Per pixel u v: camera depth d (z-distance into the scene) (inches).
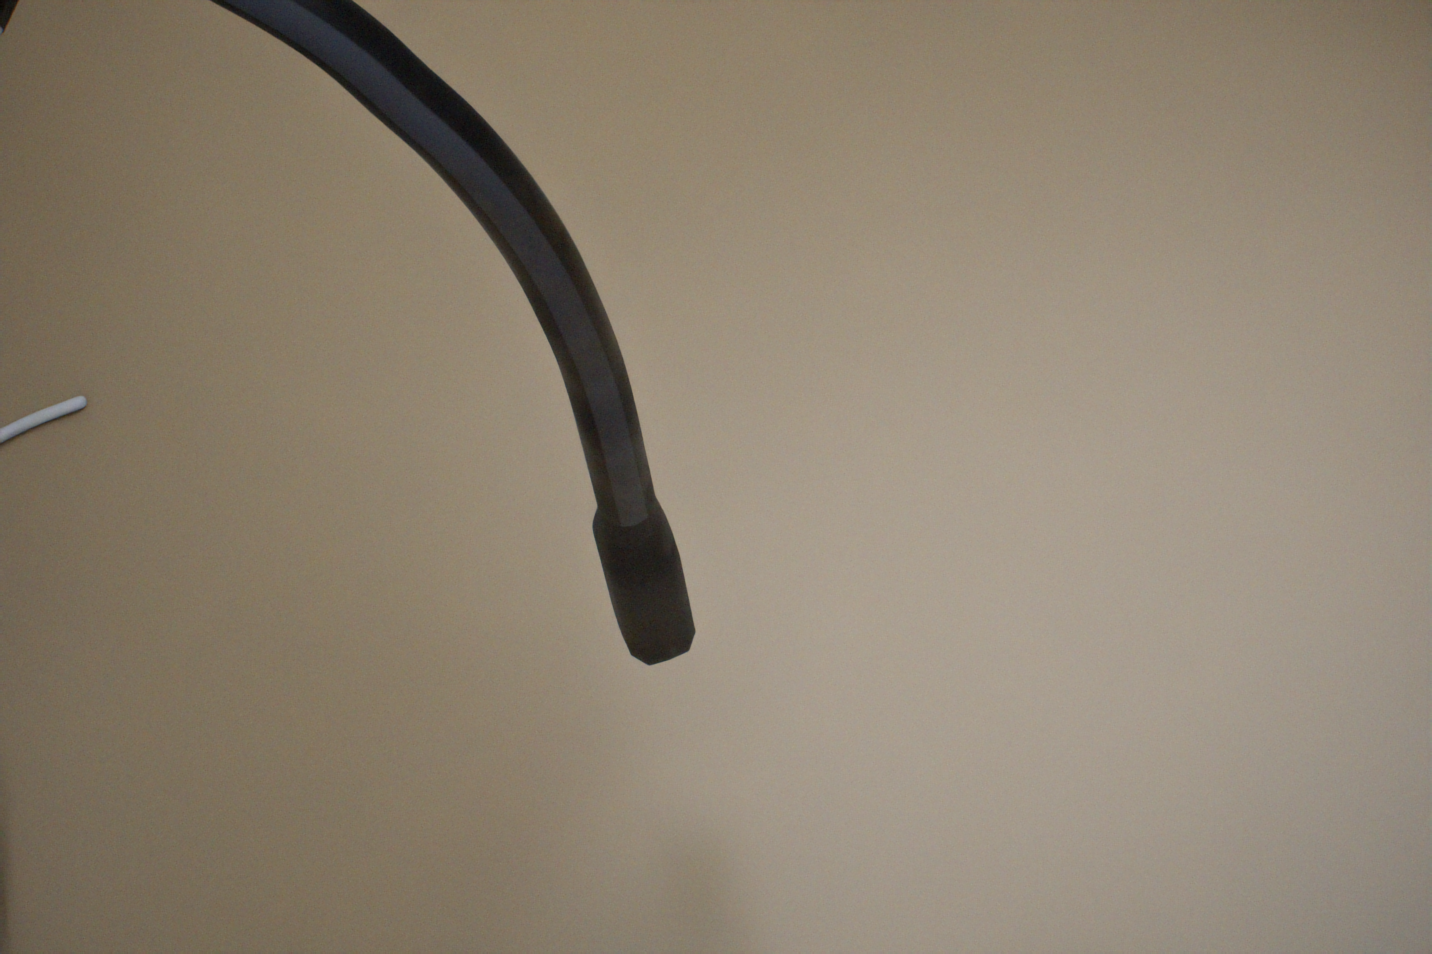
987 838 22.32
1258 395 23.18
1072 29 24.09
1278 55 23.95
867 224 23.70
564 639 22.87
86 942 22.38
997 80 23.99
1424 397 23.12
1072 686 22.61
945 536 22.97
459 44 24.27
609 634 22.87
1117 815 22.33
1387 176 23.63
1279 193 23.63
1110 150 23.79
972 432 23.19
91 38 24.41
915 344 23.41
